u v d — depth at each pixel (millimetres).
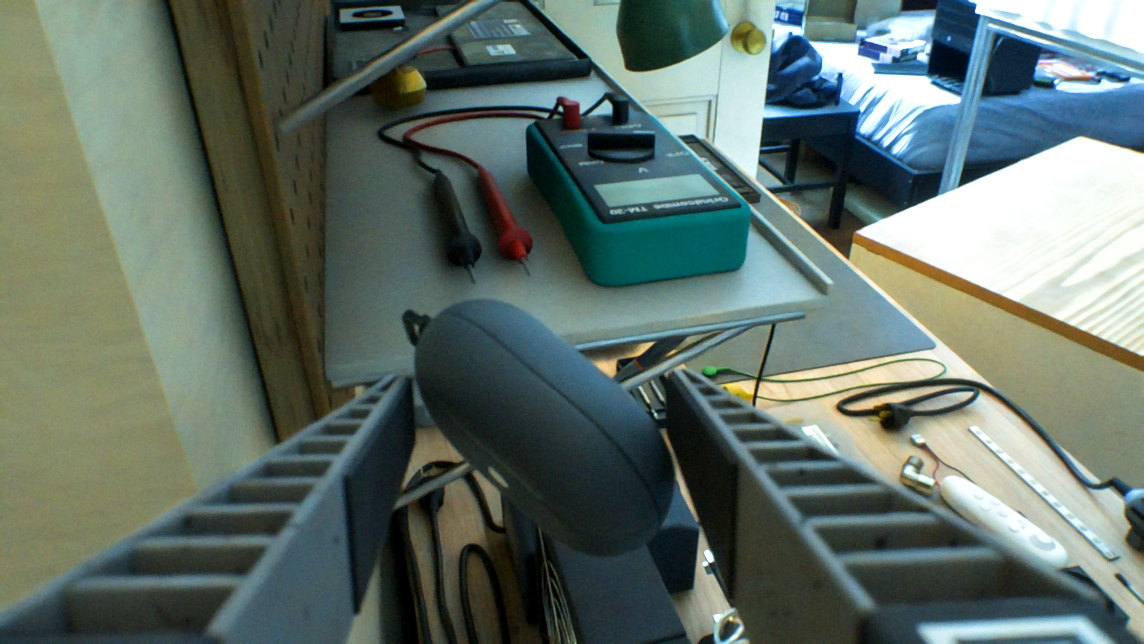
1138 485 1082
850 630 75
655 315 328
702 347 340
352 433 138
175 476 188
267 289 277
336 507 111
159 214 192
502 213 383
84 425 175
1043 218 1369
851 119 2906
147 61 199
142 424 179
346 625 115
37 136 144
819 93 3029
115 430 178
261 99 236
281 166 258
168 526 96
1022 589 82
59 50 142
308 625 96
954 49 2730
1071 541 770
